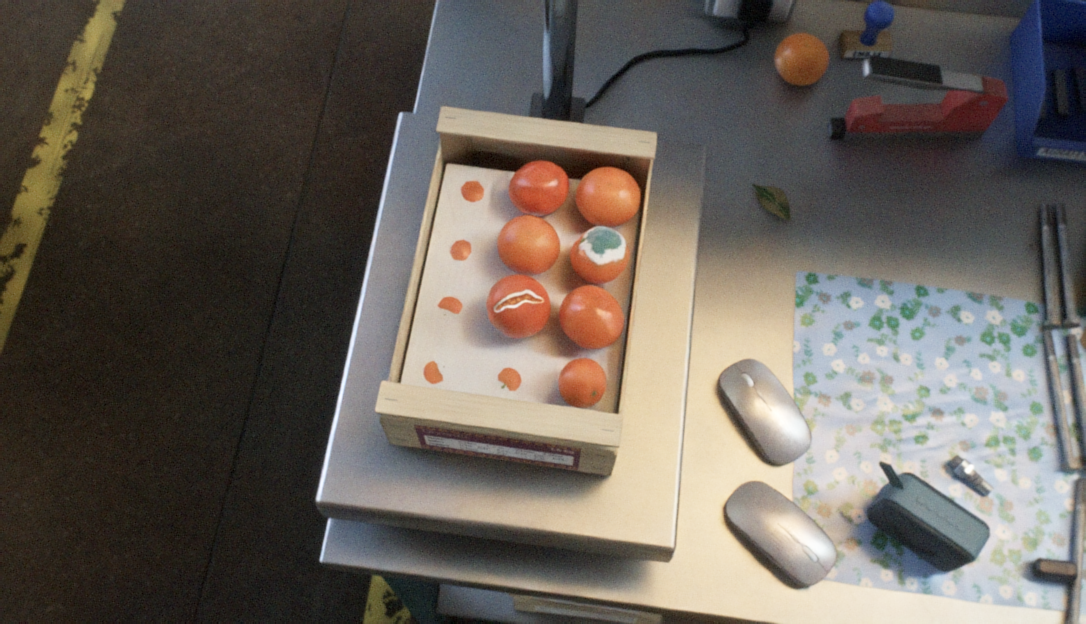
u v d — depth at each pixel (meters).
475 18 1.278
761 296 1.129
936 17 1.272
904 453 1.059
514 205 0.984
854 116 1.163
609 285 0.969
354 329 1.015
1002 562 1.015
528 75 1.245
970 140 1.204
